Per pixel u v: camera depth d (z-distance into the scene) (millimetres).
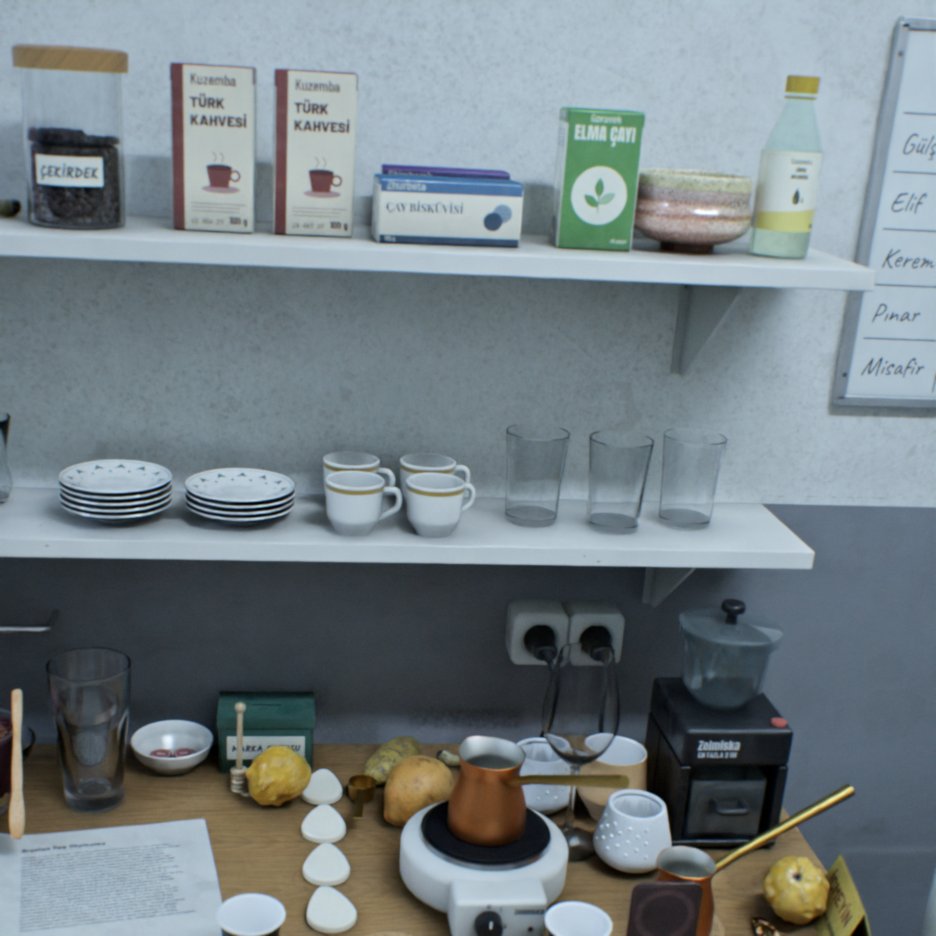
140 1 1289
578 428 1498
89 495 1354
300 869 1354
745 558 1393
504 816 1283
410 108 1351
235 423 1455
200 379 1433
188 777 1516
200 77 1205
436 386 1463
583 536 1406
